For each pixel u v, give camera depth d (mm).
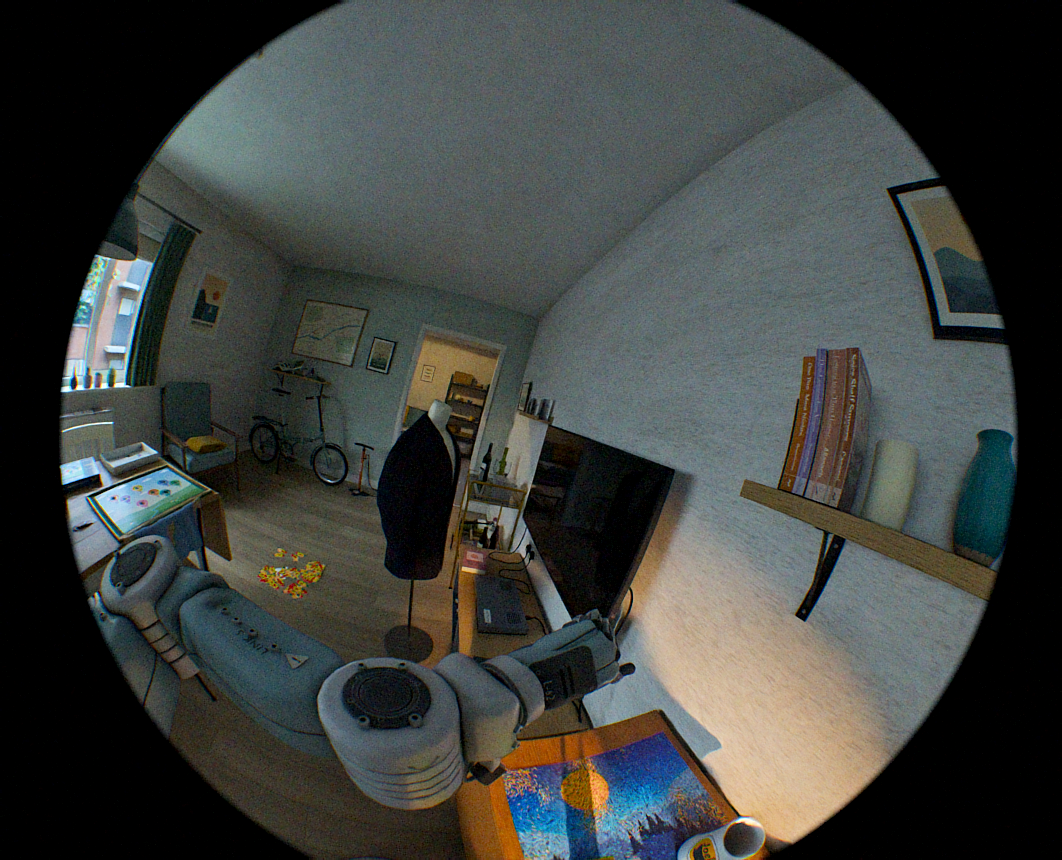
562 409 1627
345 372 2677
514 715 76
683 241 753
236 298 1450
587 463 932
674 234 809
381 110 458
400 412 2917
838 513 154
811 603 233
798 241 321
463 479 4516
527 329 3161
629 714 461
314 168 718
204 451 1097
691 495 584
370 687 61
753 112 236
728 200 519
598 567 698
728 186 507
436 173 956
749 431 463
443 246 1805
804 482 226
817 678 153
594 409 1215
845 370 185
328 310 2469
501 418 3250
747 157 393
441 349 5912
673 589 540
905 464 110
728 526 459
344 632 987
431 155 812
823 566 239
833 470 190
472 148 775
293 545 1399
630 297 1093
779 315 402
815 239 276
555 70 329
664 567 594
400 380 2878
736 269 522
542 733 496
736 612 365
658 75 260
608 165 772
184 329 873
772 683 220
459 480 4396
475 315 2980
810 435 228
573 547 866
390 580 1585
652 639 531
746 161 403
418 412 5508
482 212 1312
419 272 2383
